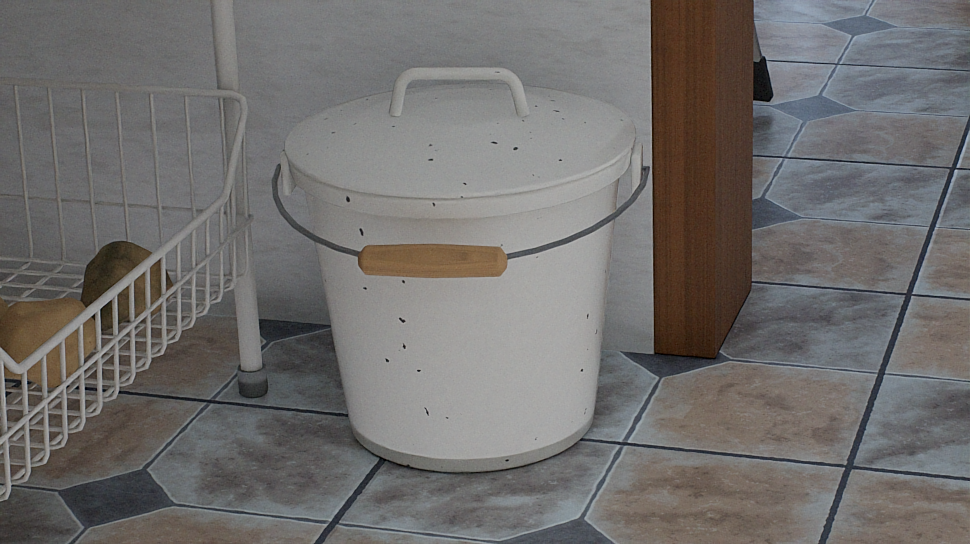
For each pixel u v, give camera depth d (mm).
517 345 1410
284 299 1694
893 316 1666
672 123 1548
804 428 1496
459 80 1585
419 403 1430
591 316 1447
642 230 1585
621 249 1595
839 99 2165
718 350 1617
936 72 2236
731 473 1438
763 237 1828
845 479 1425
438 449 1443
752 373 1581
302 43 1611
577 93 1521
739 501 1402
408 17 1578
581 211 1395
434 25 1575
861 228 1839
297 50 1614
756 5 2497
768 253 1794
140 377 1613
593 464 1457
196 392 1585
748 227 1693
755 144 2049
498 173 1362
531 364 1421
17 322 1343
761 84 2133
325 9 1595
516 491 1426
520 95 1431
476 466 1446
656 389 1562
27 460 1236
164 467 1476
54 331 1343
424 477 1449
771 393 1549
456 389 1419
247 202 1497
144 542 1381
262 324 1696
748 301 1703
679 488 1422
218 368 1623
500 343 1406
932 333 1634
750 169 1682
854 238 1818
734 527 1371
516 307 1397
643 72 1541
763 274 1753
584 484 1432
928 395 1536
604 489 1424
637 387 1566
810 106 2148
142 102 1668
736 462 1453
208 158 1669
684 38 1523
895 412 1513
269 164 1655
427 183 1355
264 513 1411
